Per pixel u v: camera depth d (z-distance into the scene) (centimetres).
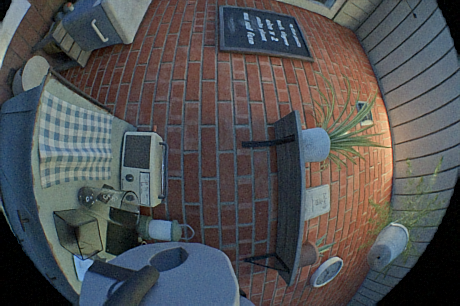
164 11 78.8
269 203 53.8
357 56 88.7
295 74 72.6
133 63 65.4
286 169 49.9
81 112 24.2
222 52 70.7
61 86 17.1
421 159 33.2
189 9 80.1
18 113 10.4
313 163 59.8
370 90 79.5
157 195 41.3
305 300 31.2
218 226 49.5
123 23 49.0
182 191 52.4
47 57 43.4
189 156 56.2
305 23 88.6
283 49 74.1
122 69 64.0
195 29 74.7
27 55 23.2
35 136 10.1
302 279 39.6
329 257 43.7
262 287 38.6
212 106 62.8
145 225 36.3
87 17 36.0
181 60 68.0
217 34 74.7
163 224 39.0
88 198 18.9
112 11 39.1
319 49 81.9
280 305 31.6
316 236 49.3
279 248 43.8
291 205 42.9
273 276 41.4
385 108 78.0
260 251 46.4
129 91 61.5
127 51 67.3
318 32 87.6
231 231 48.9
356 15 81.6
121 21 47.0
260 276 41.5
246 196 53.7
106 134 34.3
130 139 43.5
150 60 66.6
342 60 82.5
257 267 43.4
